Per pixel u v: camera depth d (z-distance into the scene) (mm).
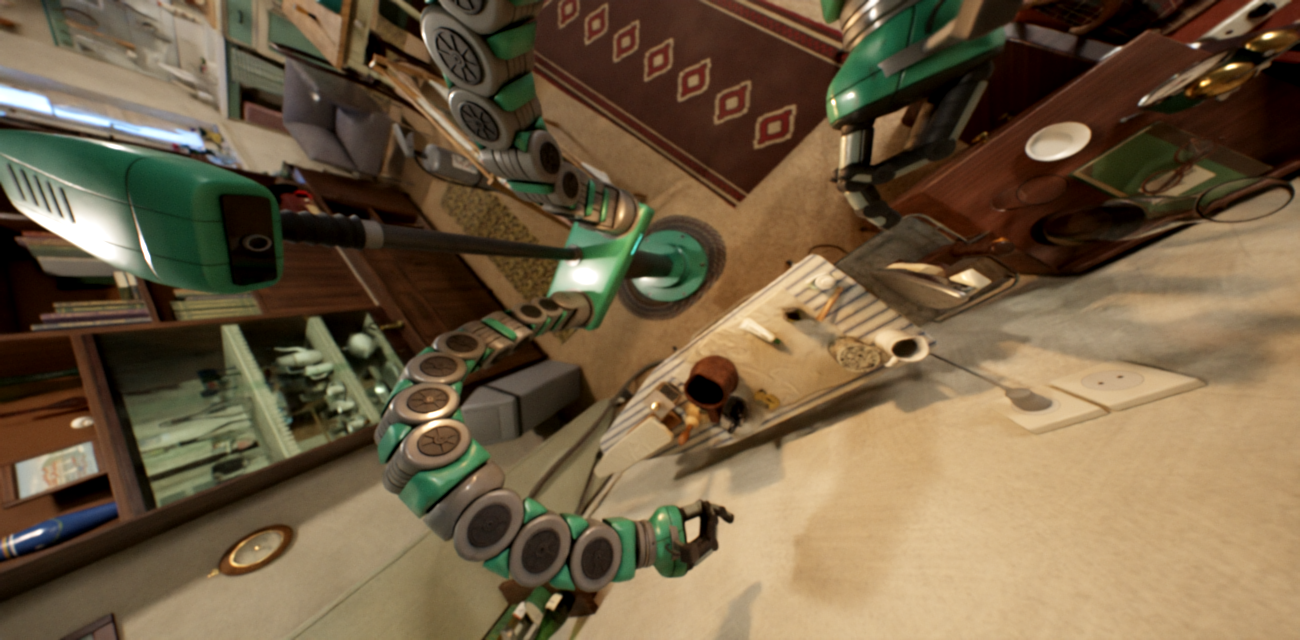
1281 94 457
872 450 539
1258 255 391
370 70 1819
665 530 389
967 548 324
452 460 341
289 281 1626
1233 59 417
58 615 809
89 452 952
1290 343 297
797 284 636
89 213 250
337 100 2004
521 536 317
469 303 2180
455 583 937
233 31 2327
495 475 357
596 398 2137
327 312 1624
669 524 397
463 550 293
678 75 1466
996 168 612
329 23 1627
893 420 571
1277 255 376
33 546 781
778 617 392
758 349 700
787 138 1290
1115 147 535
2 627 761
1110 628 225
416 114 2599
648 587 617
